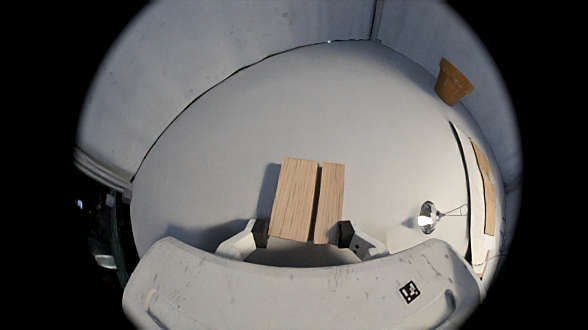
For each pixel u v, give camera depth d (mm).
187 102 205
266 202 119
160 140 179
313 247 101
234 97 189
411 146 132
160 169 147
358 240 76
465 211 81
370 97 170
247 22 142
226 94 198
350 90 177
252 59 237
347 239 82
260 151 141
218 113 177
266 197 121
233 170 134
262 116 162
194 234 108
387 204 110
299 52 260
